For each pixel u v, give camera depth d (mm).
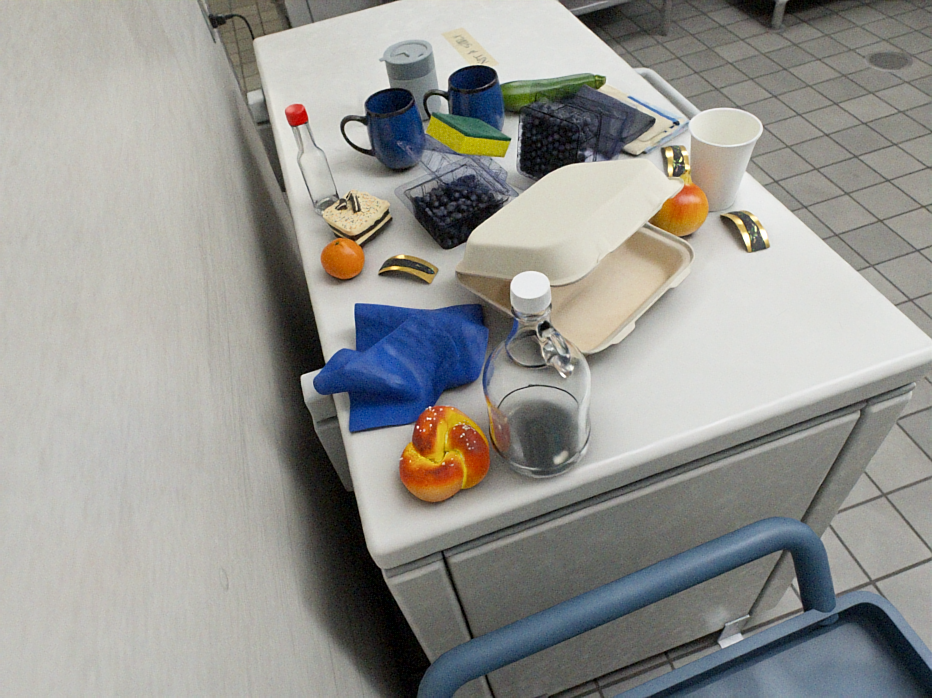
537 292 533
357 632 971
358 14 1518
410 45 1130
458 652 604
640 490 748
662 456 698
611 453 694
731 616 1257
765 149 2395
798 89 2620
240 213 1138
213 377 647
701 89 2709
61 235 411
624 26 3155
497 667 602
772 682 663
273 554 657
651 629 1153
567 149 907
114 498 371
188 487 488
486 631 910
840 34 2853
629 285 844
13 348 319
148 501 413
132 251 531
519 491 679
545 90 1123
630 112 1059
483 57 1303
